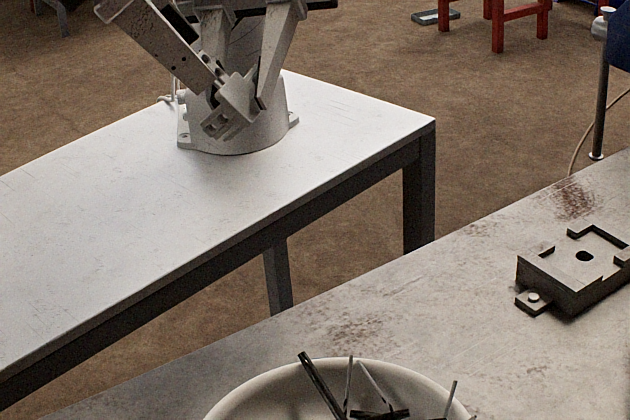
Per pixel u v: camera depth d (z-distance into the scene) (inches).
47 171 45.12
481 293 25.31
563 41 139.67
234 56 42.61
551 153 104.17
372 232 91.15
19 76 143.70
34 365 32.00
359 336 24.01
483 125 112.15
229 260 38.72
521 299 24.52
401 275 26.43
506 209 29.37
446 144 107.91
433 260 27.01
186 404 21.96
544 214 28.91
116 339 35.01
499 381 21.89
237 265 39.26
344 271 85.26
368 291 25.83
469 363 22.63
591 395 21.02
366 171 44.28
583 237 26.13
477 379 22.04
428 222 50.67
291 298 67.14
